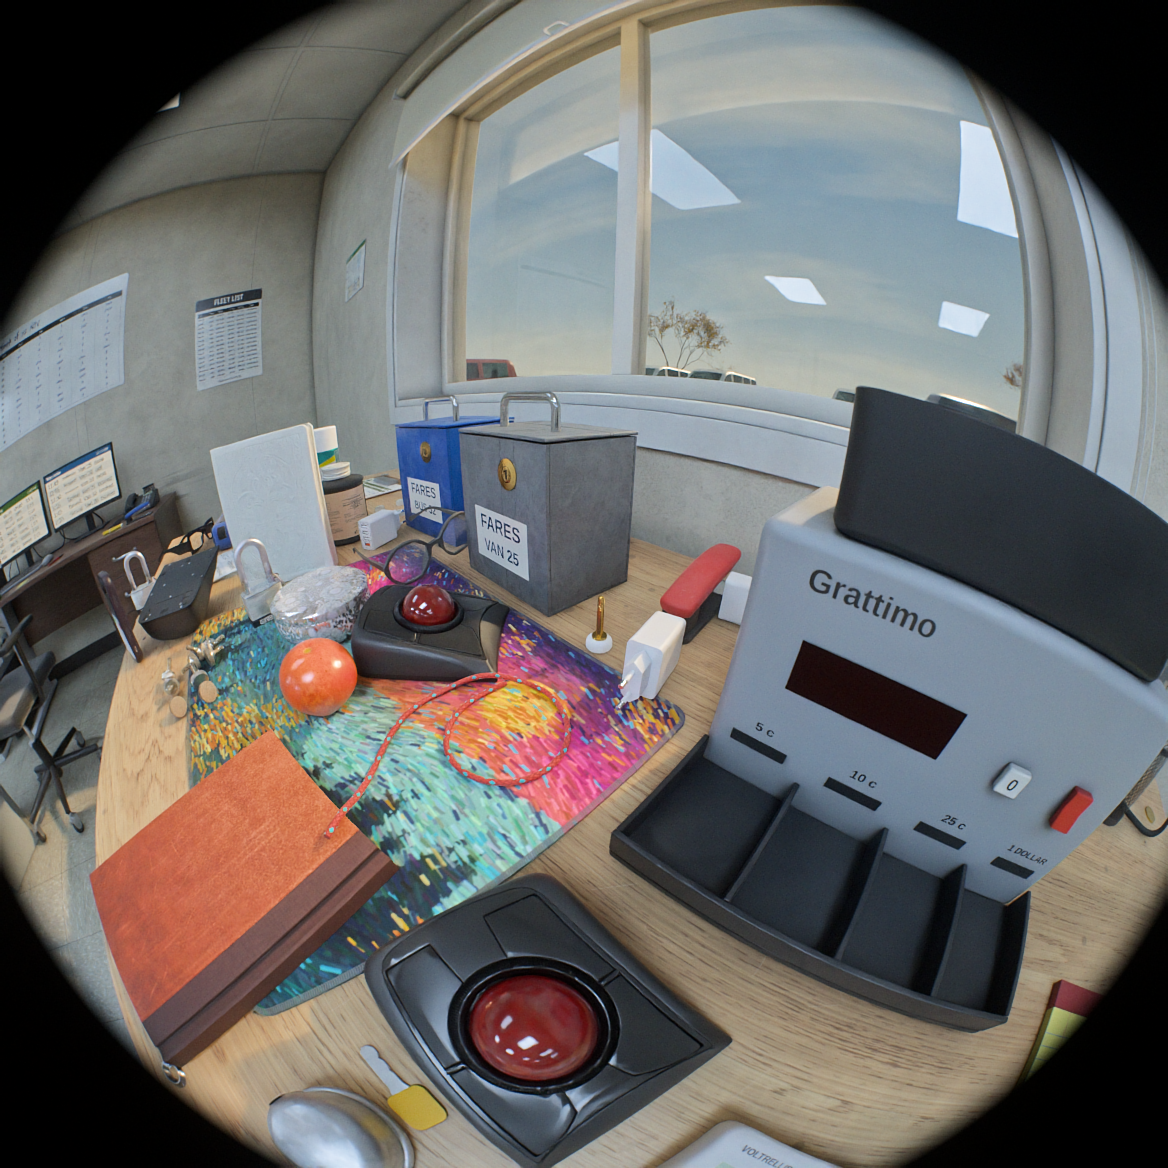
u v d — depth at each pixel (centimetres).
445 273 93.9
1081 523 6.6
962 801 12.3
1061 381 19.3
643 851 16.4
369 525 52.4
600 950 12.1
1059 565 7.8
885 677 14.4
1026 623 9.3
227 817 15.0
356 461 152.9
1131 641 5.1
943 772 13.0
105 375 72.1
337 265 116.9
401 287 88.6
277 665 30.2
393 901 15.0
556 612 40.8
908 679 13.6
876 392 11.4
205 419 138.3
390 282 87.9
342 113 59.6
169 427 121.3
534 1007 8.4
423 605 31.4
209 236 81.2
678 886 15.3
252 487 37.6
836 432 37.4
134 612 95.9
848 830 17.7
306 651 25.0
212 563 36.8
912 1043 5.6
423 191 73.6
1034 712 9.2
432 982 9.5
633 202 51.4
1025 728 9.5
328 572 37.0
